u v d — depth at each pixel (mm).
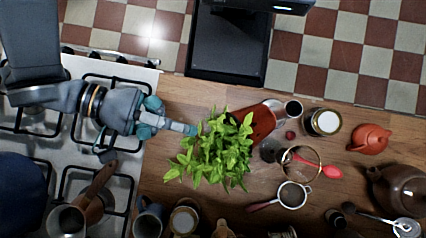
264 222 639
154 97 406
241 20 1309
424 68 1543
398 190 546
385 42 1552
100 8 1584
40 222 683
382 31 1554
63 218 603
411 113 1535
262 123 538
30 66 300
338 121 558
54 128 705
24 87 339
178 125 398
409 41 1550
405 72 1544
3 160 583
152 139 650
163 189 645
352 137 628
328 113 559
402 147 641
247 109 558
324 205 639
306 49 1557
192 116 651
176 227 555
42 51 290
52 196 699
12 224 544
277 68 1555
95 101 377
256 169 644
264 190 642
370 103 1540
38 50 286
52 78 361
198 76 1353
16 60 283
